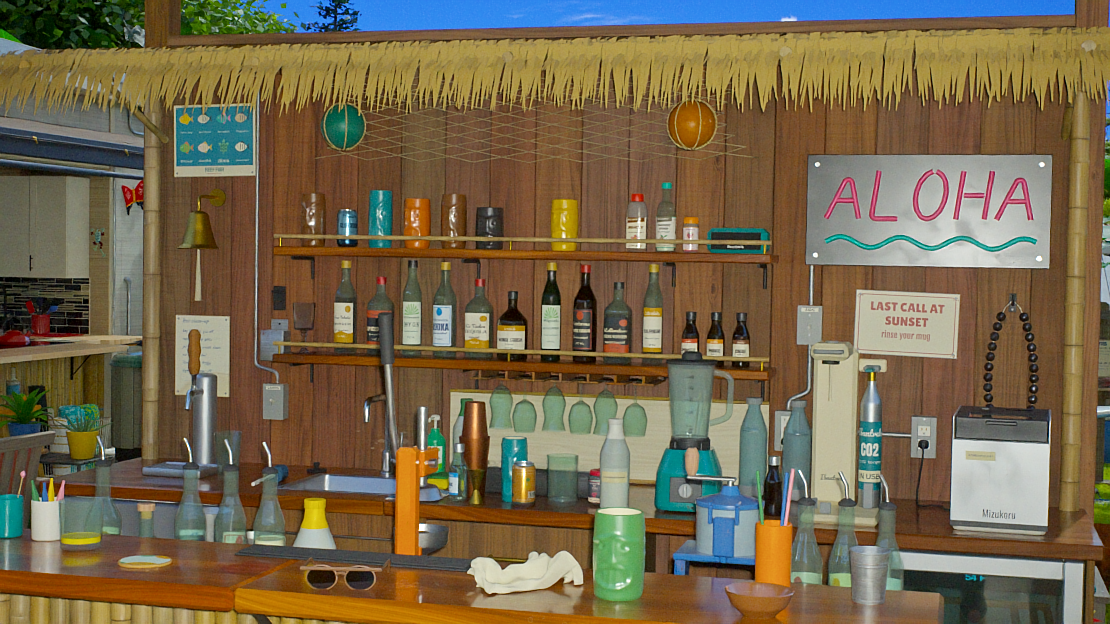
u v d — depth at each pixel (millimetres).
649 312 4566
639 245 4567
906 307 4493
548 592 2523
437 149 4858
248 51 4145
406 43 4047
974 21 4437
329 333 4974
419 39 4879
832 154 4538
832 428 4222
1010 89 4401
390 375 2910
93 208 12414
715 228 4512
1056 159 4375
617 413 4729
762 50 3779
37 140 6404
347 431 4969
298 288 4998
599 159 4723
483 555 4227
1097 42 3578
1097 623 5459
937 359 4478
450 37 4852
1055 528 4040
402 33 4893
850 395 4205
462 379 4861
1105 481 11221
